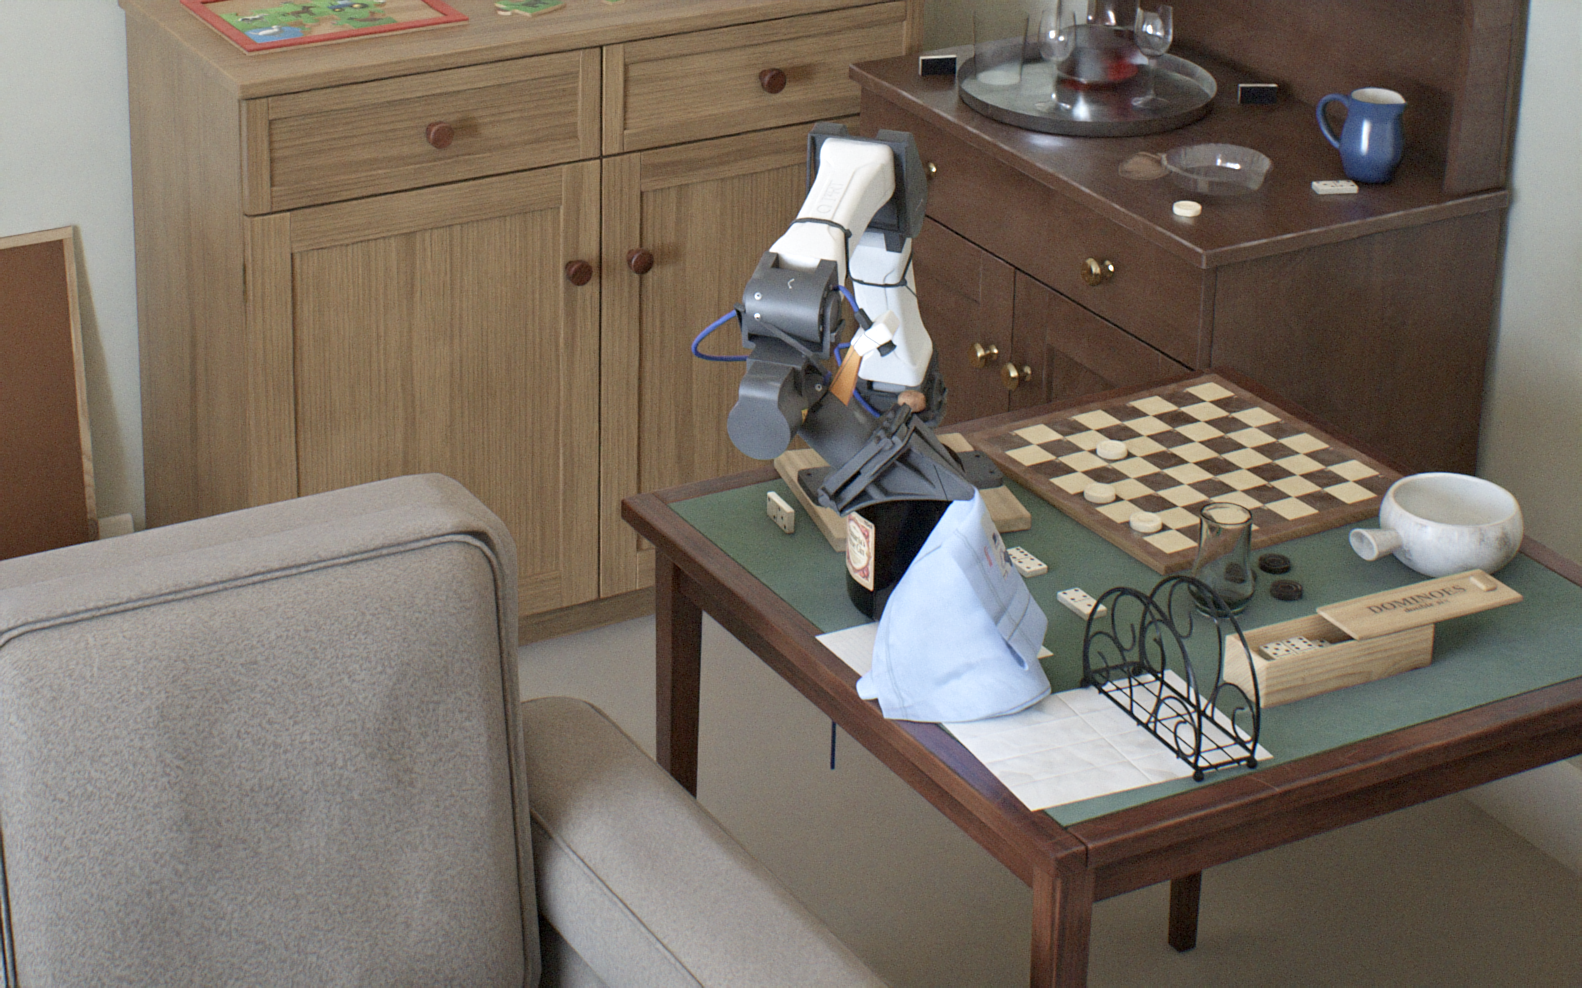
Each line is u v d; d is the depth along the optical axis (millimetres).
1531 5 3914
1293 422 3532
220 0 4342
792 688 4446
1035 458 3440
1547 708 2976
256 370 4175
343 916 2790
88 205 4497
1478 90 3904
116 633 2696
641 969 2772
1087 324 4005
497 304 4325
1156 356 3887
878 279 3170
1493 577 3220
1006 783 2843
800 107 4456
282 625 2745
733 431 2871
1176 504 3339
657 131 4359
